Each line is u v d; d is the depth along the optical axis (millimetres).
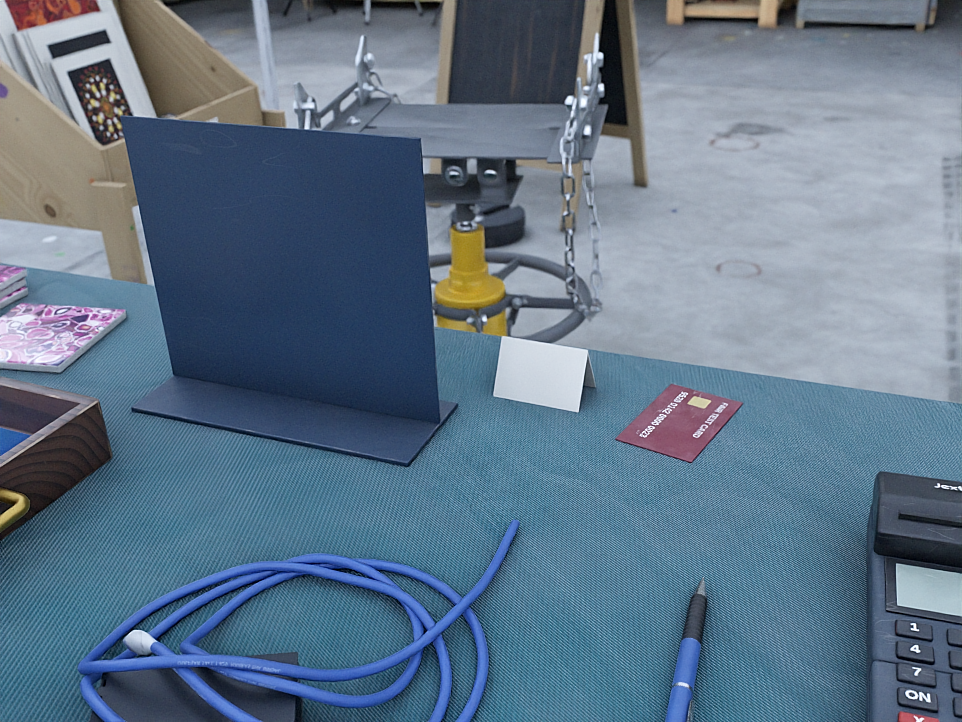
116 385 769
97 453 664
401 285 654
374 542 589
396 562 572
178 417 717
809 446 658
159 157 682
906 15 5477
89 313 867
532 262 1553
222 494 637
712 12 5860
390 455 661
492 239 2962
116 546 595
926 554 512
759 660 495
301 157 639
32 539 604
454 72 3181
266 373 733
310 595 551
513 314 1561
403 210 628
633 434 677
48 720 480
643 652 503
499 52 3080
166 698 445
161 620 538
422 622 519
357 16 6625
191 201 689
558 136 1271
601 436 679
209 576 557
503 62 3078
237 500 631
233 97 1898
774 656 497
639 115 3237
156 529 608
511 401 724
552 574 558
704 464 645
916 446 653
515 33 3038
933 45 5154
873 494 556
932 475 625
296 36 6086
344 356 698
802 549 568
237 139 652
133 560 583
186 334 746
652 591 542
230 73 1964
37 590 563
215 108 1854
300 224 663
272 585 556
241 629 529
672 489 623
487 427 695
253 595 549
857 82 4544
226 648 518
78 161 1633
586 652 505
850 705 469
